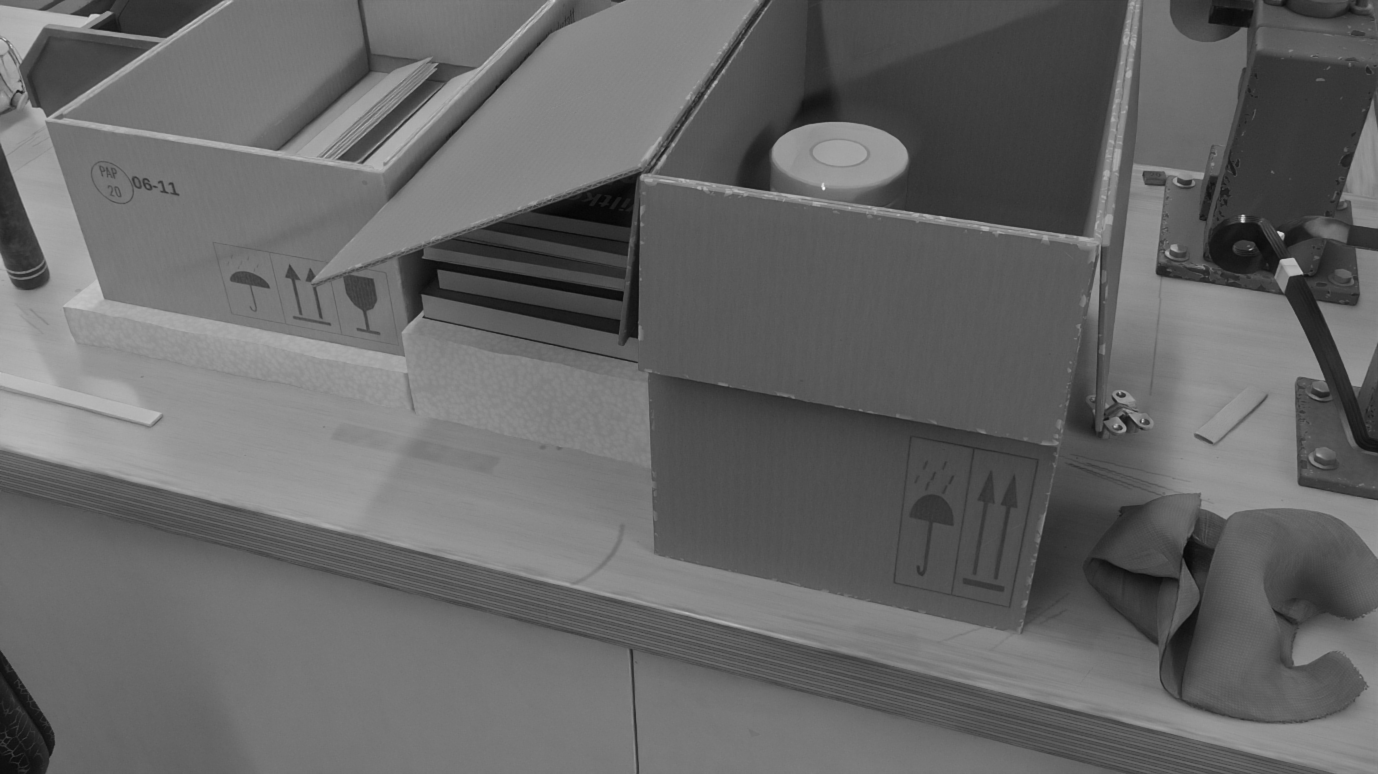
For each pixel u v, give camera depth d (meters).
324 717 1.155
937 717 0.839
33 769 0.982
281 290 1.016
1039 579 0.879
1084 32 0.987
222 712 1.206
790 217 0.706
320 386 1.038
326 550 0.940
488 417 0.995
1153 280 1.152
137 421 1.013
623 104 0.846
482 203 0.813
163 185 0.989
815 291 0.722
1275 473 0.957
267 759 1.230
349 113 1.295
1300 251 1.114
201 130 1.153
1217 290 1.139
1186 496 0.855
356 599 1.039
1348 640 0.835
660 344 0.767
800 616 0.856
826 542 0.844
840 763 0.968
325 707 1.145
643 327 0.765
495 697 1.057
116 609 1.160
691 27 0.927
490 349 0.956
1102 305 0.694
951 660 0.826
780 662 0.856
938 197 1.102
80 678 1.252
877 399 0.742
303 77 1.286
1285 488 0.945
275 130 1.265
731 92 0.864
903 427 0.772
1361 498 0.936
